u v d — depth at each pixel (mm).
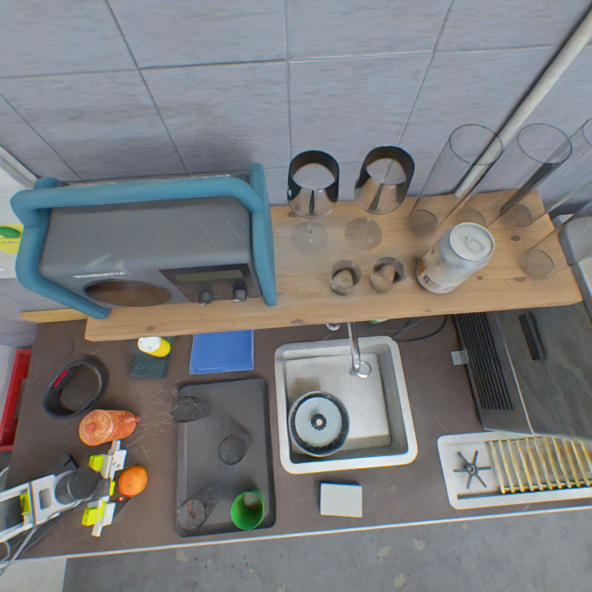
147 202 369
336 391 1097
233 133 403
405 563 1548
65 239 353
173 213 364
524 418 720
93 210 366
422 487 853
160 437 894
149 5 271
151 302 446
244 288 428
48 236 355
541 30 316
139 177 463
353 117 395
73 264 344
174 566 1544
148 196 314
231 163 452
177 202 369
